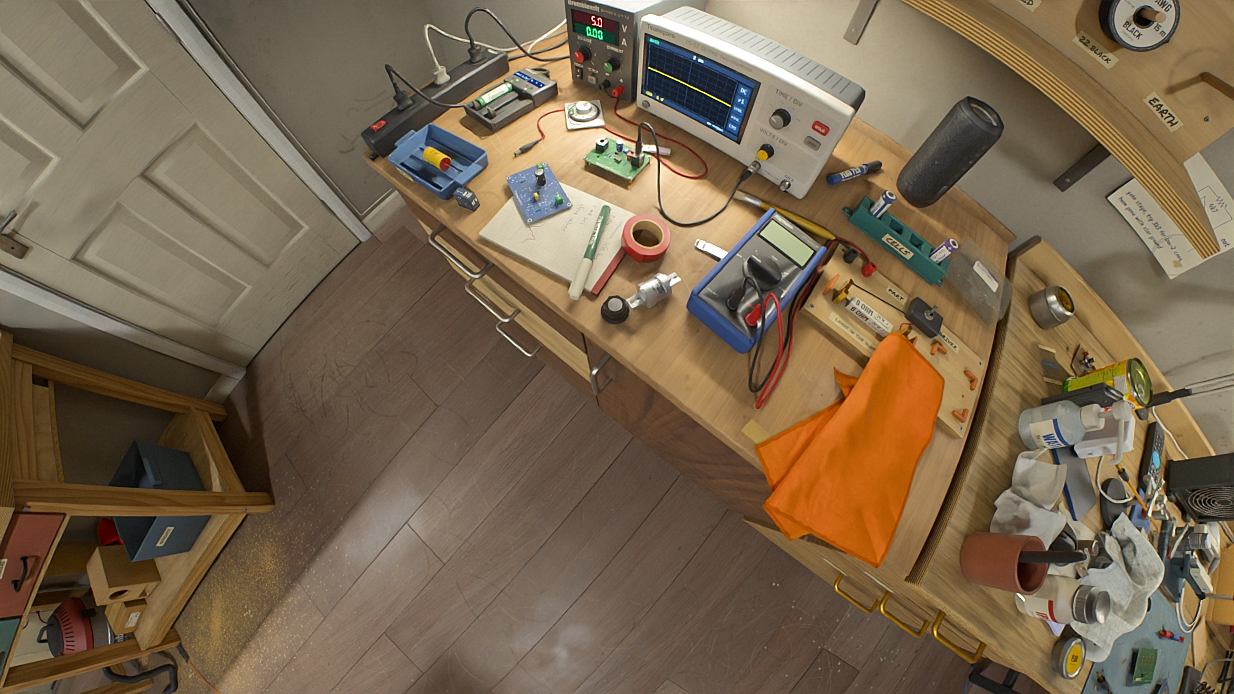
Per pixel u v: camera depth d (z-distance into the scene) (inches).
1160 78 4.55
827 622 35.94
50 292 17.80
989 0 7.77
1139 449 12.37
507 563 39.61
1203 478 8.49
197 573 31.86
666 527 40.99
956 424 13.46
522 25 32.43
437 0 35.53
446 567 39.26
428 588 38.26
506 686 34.17
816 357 15.21
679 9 15.74
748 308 14.39
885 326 14.62
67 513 14.37
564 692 34.04
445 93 20.23
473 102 19.76
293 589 36.98
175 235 29.15
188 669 30.13
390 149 19.88
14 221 12.43
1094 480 12.16
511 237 17.22
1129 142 5.18
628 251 16.50
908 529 12.46
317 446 44.16
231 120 28.02
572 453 44.18
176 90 21.12
